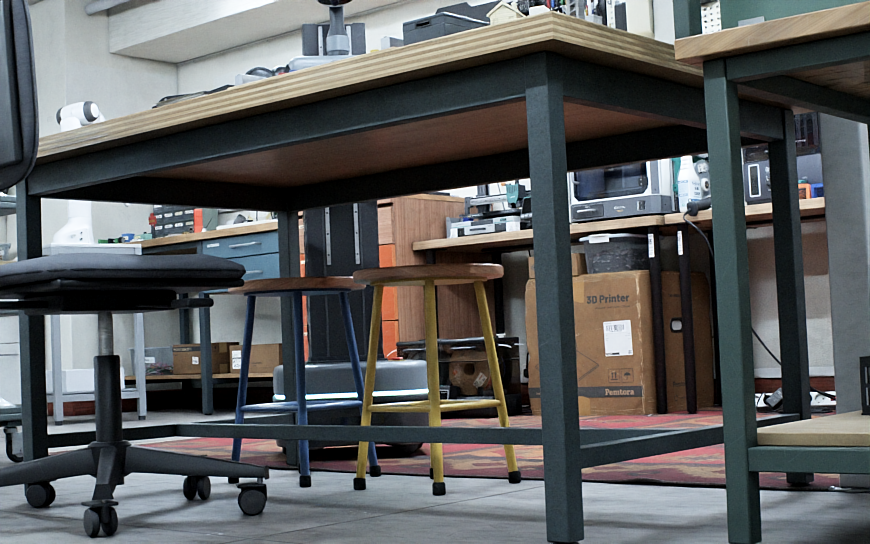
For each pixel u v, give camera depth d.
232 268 2.439
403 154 2.868
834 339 2.383
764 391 5.200
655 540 1.916
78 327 7.097
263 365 6.441
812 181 4.591
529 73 1.908
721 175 1.788
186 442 4.447
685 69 2.086
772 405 4.693
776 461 1.729
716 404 5.311
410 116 2.068
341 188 3.237
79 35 7.227
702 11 5.399
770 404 4.699
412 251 5.672
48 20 7.263
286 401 3.350
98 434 2.475
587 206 5.106
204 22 6.814
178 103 2.368
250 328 3.066
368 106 2.129
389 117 2.098
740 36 1.738
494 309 6.063
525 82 1.913
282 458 3.633
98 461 2.452
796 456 1.710
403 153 2.853
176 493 2.865
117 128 2.491
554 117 1.895
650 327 4.946
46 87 7.261
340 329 3.781
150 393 7.404
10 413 3.827
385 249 5.606
